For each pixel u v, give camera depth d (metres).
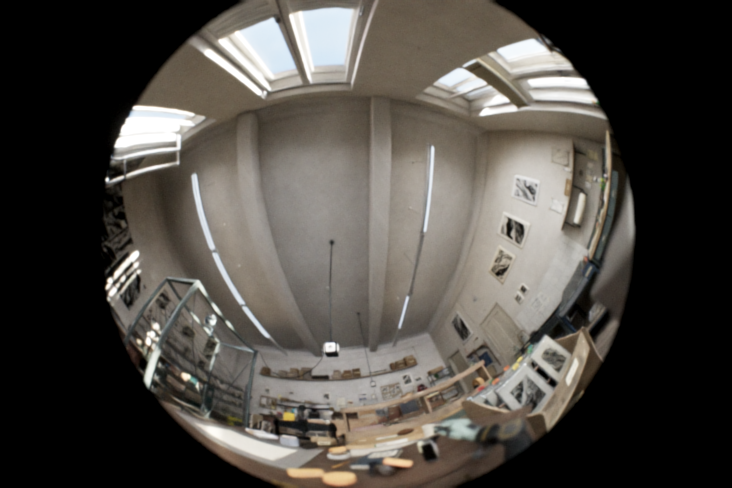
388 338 5.277
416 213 3.076
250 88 0.851
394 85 1.358
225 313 3.381
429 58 0.677
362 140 2.287
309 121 1.966
